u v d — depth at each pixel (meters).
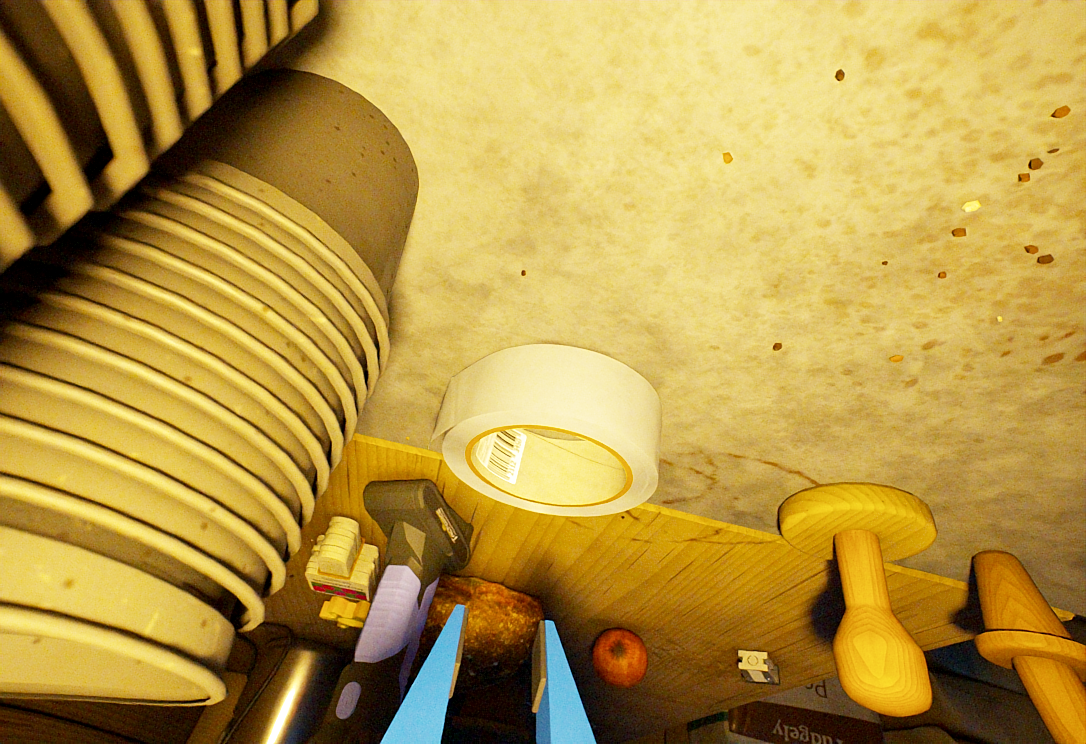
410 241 0.272
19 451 0.105
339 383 0.159
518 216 0.251
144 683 0.161
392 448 0.427
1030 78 0.184
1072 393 0.278
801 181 0.219
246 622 0.156
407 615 0.423
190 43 0.085
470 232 0.262
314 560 0.557
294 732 0.861
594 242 0.255
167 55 0.085
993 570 0.386
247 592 0.129
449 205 0.252
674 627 0.621
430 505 0.447
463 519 0.503
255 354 0.138
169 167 0.147
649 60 0.195
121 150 0.079
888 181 0.214
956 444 0.319
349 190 0.187
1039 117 0.192
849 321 0.266
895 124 0.199
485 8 0.192
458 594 0.581
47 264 0.125
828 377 0.296
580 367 0.298
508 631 0.572
